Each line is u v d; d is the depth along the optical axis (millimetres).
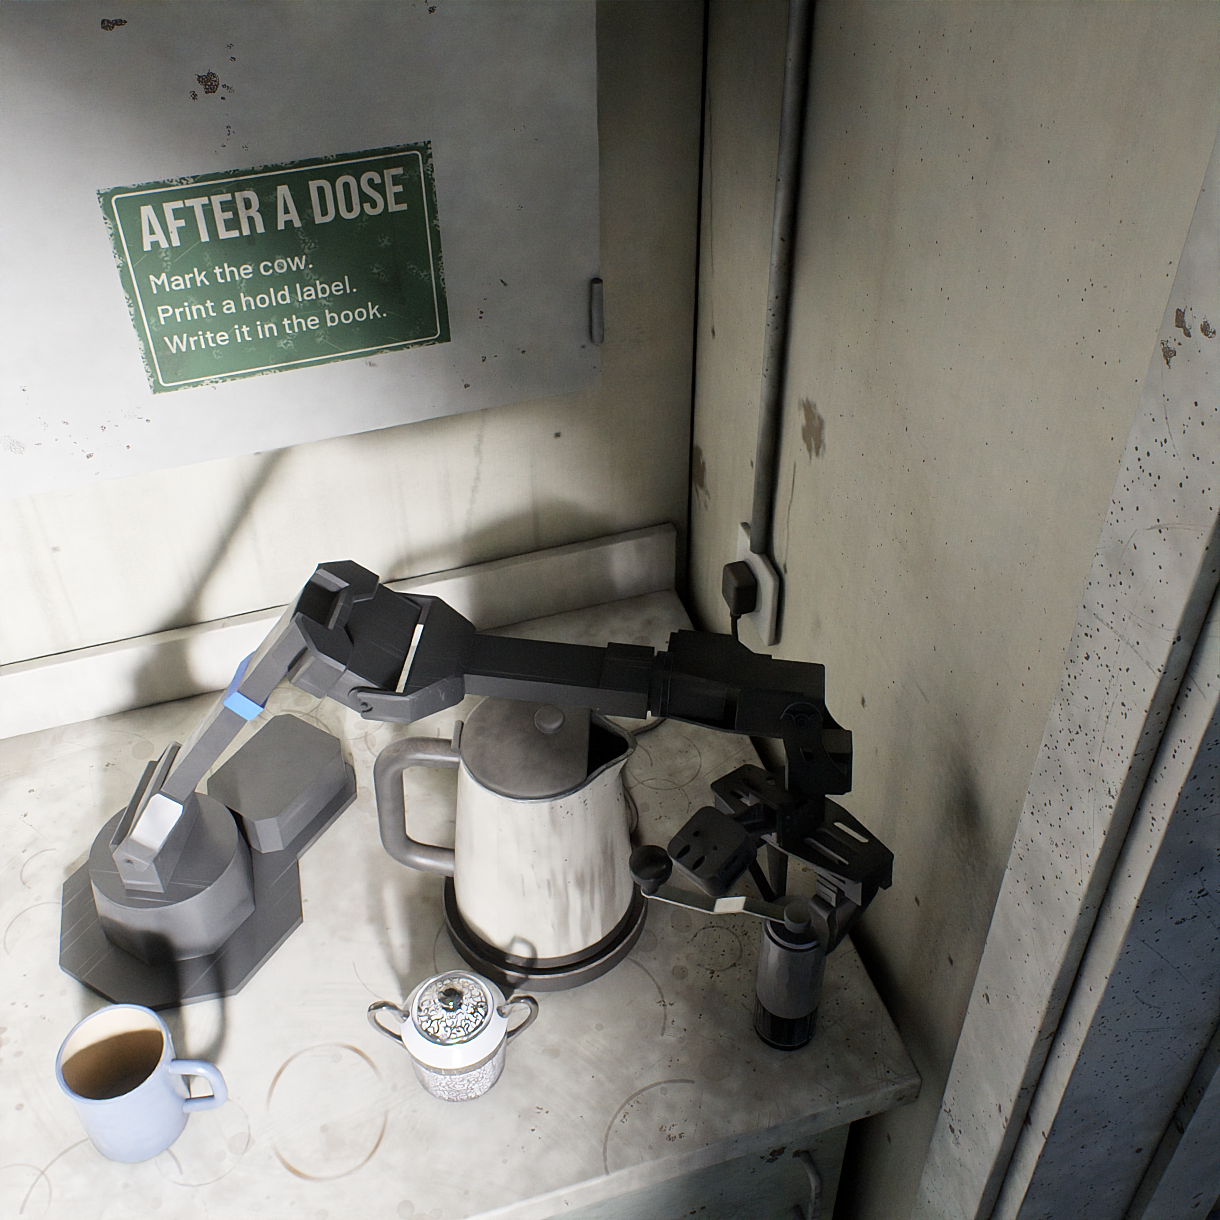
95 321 968
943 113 869
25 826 1376
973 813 1035
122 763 1430
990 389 883
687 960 1264
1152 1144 1099
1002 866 1008
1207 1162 1117
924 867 1143
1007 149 810
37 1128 1162
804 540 1243
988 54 809
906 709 1110
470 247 1015
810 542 1230
